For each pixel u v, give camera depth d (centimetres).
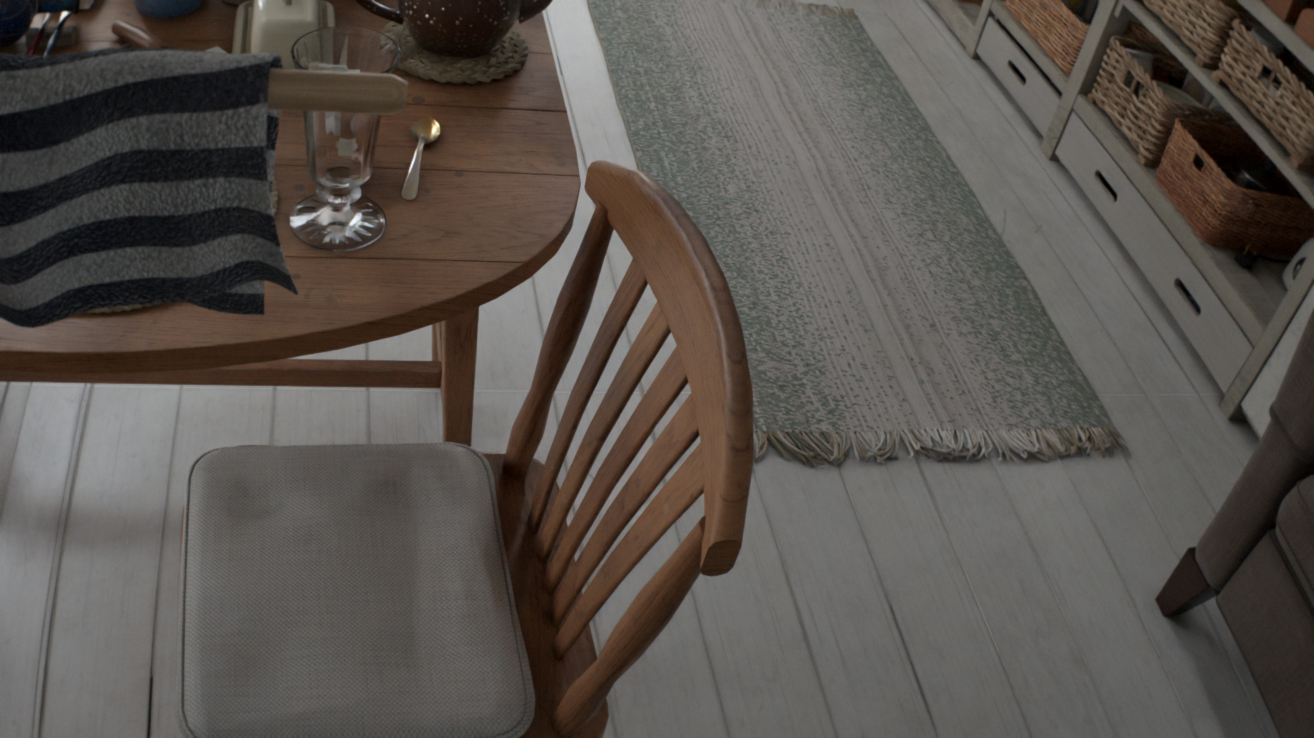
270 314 90.8
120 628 146.9
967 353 227.1
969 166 286.0
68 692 137.4
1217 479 215.1
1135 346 242.9
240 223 51.8
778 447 197.2
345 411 185.4
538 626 110.4
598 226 107.6
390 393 190.3
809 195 258.4
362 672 98.6
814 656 167.6
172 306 89.2
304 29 114.0
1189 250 243.3
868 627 173.3
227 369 161.4
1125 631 181.4
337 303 93.3
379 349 197.4
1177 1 244.7
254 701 94.4
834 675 165.6
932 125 298.3
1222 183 232.7
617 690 157.2
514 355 202.8
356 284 95.4
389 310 93.8
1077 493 204.3
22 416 169.5
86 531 157.0
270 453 115.6
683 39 304.6
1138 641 180.2
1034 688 169.7
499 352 202.6
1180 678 175.5
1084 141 282.7
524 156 113.8
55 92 45.1
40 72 45.0
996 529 193.7
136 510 162.0
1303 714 146.7
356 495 113.4
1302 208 251.1
